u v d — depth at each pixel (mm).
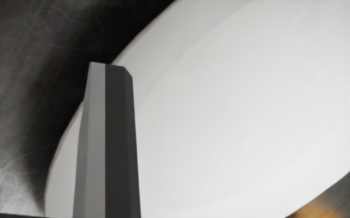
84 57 321
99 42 319
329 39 404
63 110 341
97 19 308
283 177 501
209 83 375
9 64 301
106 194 121
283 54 391
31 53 303
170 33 317
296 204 524
